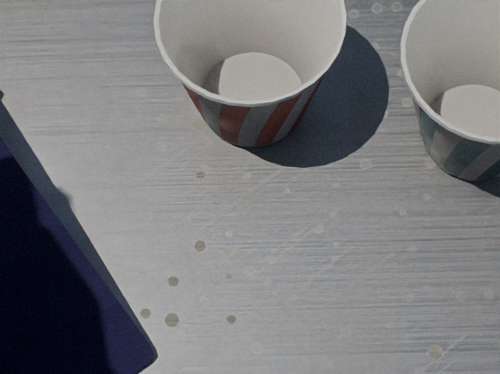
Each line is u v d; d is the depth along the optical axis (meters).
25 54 0.703
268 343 0.643
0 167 0.632
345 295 0.651
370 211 0.667
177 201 0.671
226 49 0.691
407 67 0.608
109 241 0.663
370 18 0.708
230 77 0.692
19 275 0.628
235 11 0.671
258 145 0.675
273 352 0.641
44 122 0.688
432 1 0.625
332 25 0.633
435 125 0.613
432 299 0.650
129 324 0.636
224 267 0.657
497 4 0.641
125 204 0.670
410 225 0.664
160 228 0.665
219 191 0.672
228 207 0.669
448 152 0.637
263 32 0.685
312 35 0.661
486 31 0.656
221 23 0.674
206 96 0.605
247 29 0.683
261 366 0.639
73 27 0.708
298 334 0.644
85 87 0.695
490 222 0.664
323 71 0.608
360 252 0.659
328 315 0.647
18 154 0.681
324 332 0.644
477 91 0.687
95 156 0.680
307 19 0.659
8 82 0.697
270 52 0.695
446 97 0.686
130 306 0.651
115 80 0.696
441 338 0.642
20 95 0.694
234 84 0.691
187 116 0.688
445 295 0.650
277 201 0.670
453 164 0.652
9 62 0.701
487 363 0.637
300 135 0.683
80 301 0.633
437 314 0.647
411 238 0.661
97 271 0.657
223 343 0.643
